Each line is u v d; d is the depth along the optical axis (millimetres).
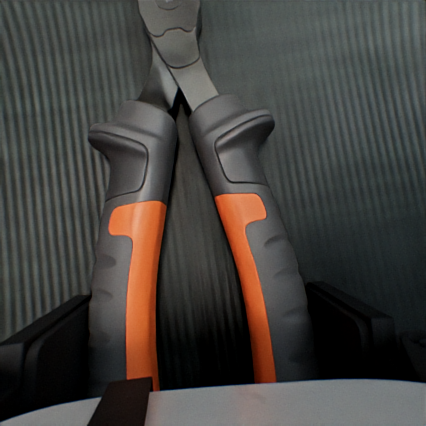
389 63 120
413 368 51
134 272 85
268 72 118
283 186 114
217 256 110
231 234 90
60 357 72
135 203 88
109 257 86
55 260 108
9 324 106
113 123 93
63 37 117
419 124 118
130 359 81
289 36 120
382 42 121
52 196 111
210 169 93
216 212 112
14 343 61
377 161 116
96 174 112
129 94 115
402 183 115
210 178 94
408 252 112
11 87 114
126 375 80
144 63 117
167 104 103
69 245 109
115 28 118
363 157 116
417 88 119
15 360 61
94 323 84
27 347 63
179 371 106
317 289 95
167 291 108
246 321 108
